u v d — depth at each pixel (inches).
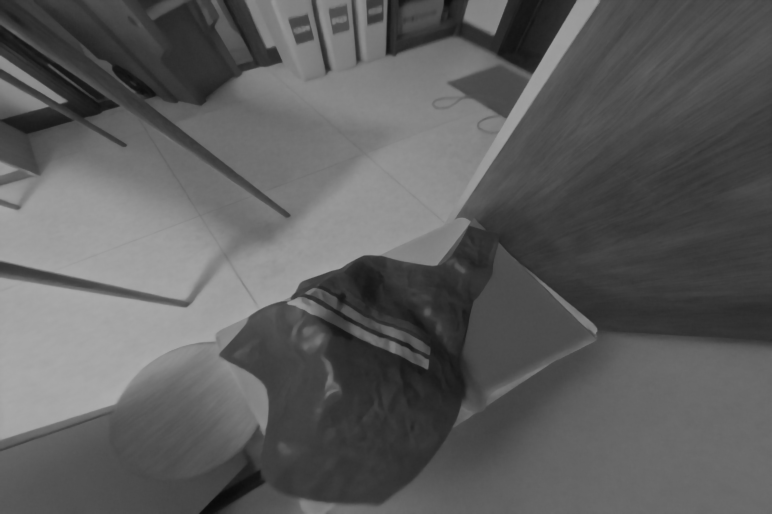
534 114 9.40
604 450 8.27
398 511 10.26
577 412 10.49
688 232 8.06
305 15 40.02
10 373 27.09
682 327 10.51
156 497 15.67
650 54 6.18
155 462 14.45
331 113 45.46
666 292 10.02
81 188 38.44
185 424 15.25
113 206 36.84
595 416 9.81
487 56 52.96
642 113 7.02
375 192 37.33
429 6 48.95
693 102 6.15
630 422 8.78
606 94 7.35
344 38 45.93
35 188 38.56
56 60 13.21
